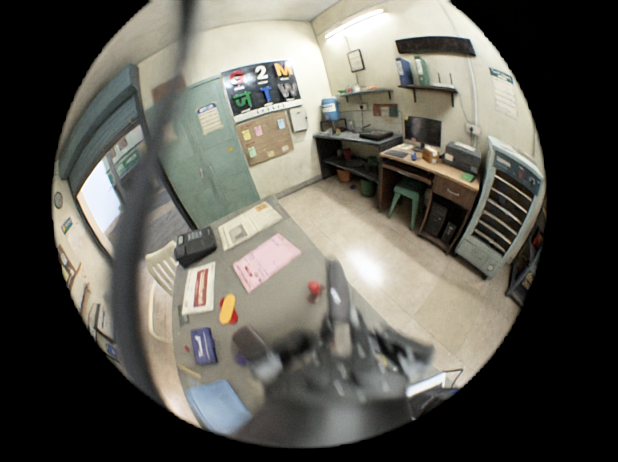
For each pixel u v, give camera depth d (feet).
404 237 4.319
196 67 3.829
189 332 0.865
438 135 3.095
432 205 3.412
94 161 2.113
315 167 8.729
